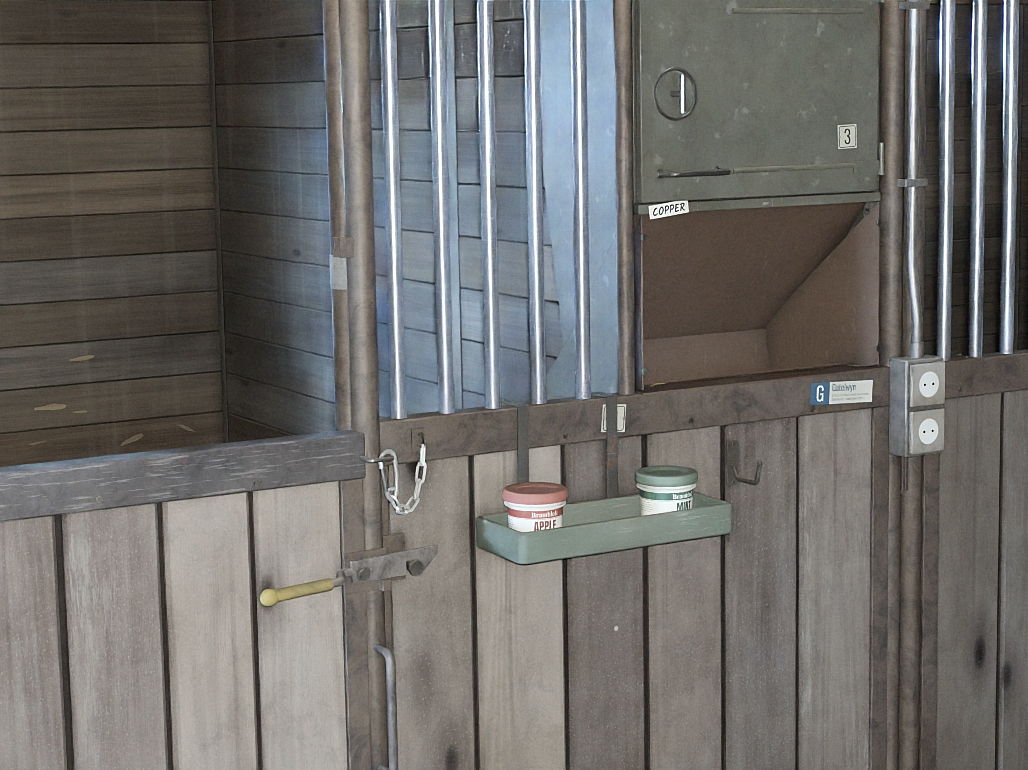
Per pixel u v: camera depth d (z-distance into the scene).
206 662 3.284
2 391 6.727
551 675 3.688
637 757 3.806
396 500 3.393
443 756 3.595
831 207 3.943
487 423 3.554
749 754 3.936
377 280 5.985
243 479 3.271
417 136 5.685
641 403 3.711
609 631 3.743
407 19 5.677
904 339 4.027
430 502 3.523
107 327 6.880
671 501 3.603
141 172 6.876
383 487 3.469
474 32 5.355
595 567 3.711
